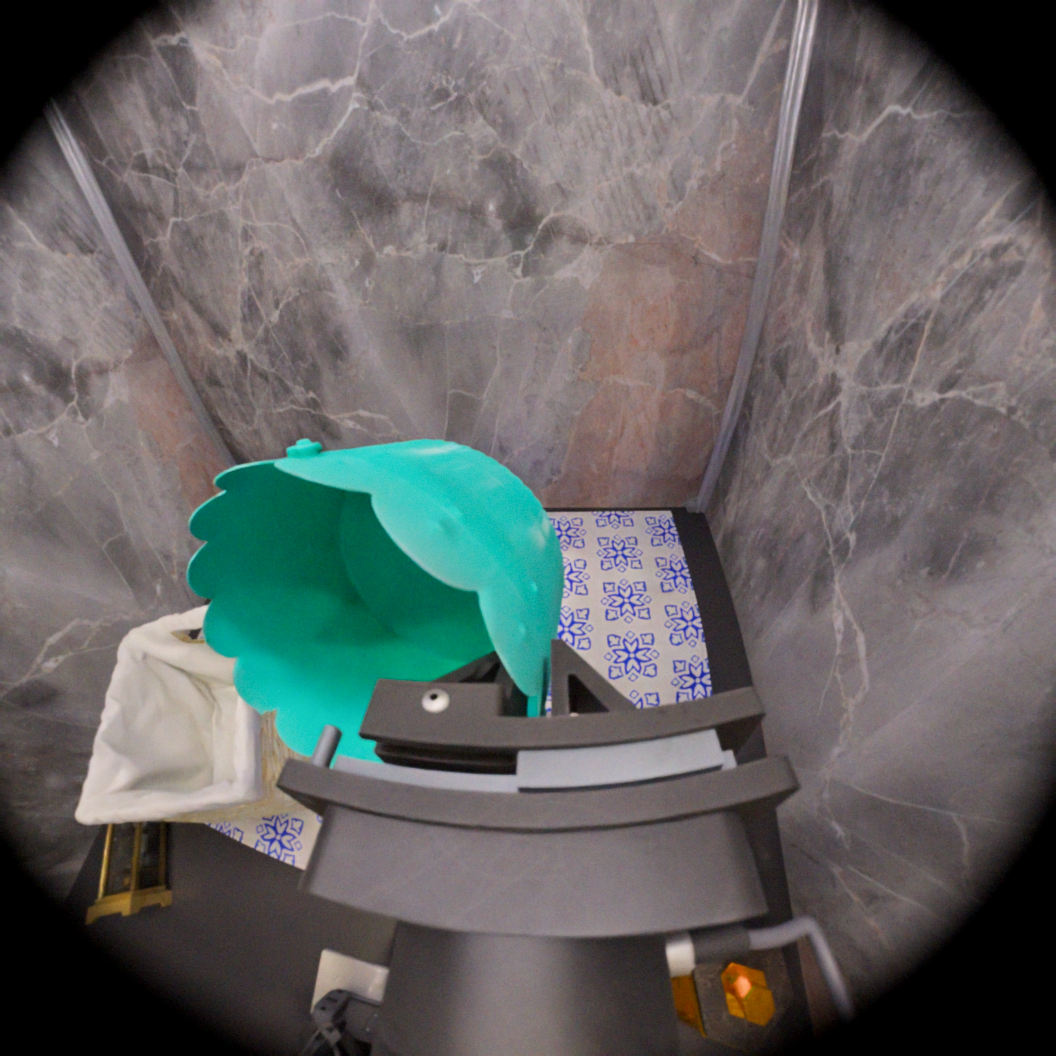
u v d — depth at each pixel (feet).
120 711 0.834
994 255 0.329
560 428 1.999
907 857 0.422
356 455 0.409
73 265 0.875
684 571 1.992
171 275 1.259
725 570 1.945
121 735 0.790
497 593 0.353
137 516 1.456
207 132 0.809
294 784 0.167
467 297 1.502
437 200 1.170
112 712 0.808
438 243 1.314
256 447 2.187
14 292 0.668
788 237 1.008
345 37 0.649
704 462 2.079
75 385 1.018
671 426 1.924
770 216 1.011
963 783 0.368
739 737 0.197
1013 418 0.359
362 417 2.003
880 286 0.649
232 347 1.630
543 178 1.093
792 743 1.037
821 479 1.079
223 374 1.757
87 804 0.552
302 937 0.728
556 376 1.776
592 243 1.284
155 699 1.035
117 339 1.208
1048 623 0.287
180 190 0.960
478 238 1.298
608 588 1.967
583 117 0.893
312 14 0.575
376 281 1.435
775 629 1.344
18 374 0.750
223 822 1.014
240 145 0.881
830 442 1.012
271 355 1.690
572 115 0.891
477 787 0.193
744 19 0.540
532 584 0.443
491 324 1.596
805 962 0.547
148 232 1.065
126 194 0.905
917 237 0.486
